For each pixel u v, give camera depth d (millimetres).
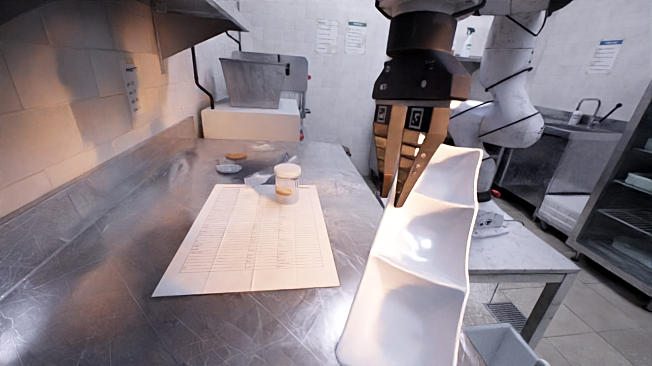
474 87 3101
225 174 866
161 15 863
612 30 2404
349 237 594
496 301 1608
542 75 3058
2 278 389
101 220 584
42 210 453
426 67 228
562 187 2405
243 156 1027
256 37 2576
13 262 405
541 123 663
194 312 391
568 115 2754
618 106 2194
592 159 2325
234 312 396
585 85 2618
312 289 448
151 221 594
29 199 451
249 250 525
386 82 293
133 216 607
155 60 881
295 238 572
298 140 1352
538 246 798
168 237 547
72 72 539
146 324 369
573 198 2368
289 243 554
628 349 1375
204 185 780
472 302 1587
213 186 779
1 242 388
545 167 2407
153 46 867
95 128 605
